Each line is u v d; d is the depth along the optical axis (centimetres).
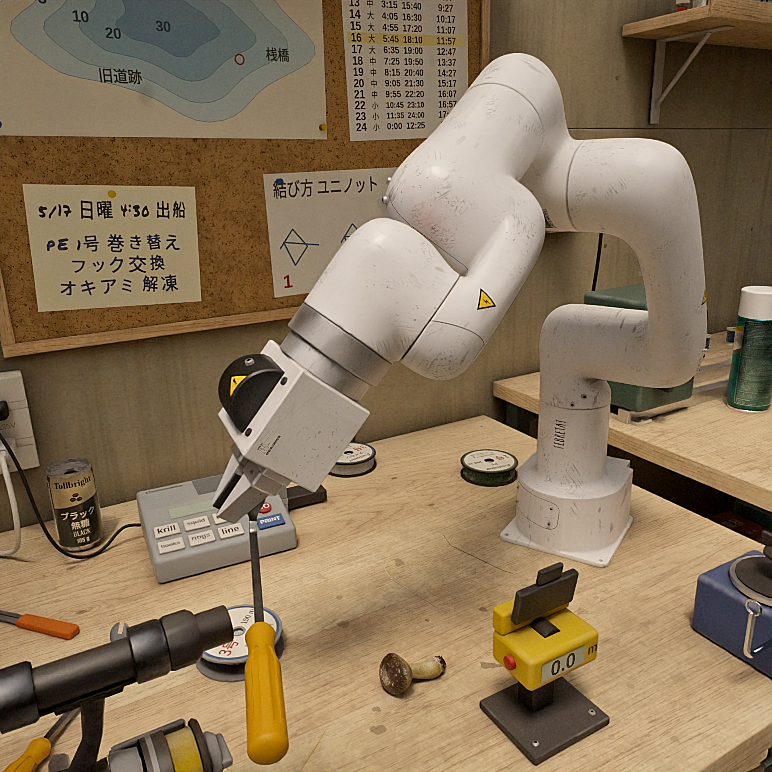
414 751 53.0
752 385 102.8
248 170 91.3
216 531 79.3
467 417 123.2
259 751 32.2
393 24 96.1
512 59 55.1
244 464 49.4
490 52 106.7
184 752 38.5
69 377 87.9
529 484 79.8
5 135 76.8
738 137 140.7
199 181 88.5
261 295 96.6
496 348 122.5
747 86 138.2
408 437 114.6
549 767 51.2
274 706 34.1
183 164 87.0
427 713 56.6
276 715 33.6
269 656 37.1
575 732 53.3
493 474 95.9
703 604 63.8
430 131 103.2
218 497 49.4
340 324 44.9
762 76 139.7
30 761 51.3
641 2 119.1
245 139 90.0
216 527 79.8
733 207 145.5
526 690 55.3
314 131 94.3
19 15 74.6
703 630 64.3
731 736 53.5
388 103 98.7
